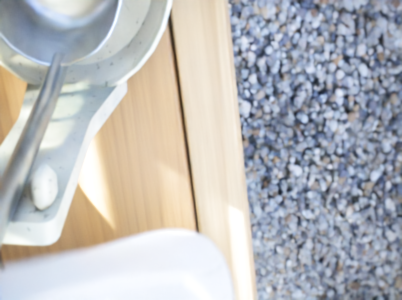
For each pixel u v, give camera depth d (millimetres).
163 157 364
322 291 1317
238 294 395
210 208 374
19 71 331
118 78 328
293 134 1189
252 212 1241
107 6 319
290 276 1284
